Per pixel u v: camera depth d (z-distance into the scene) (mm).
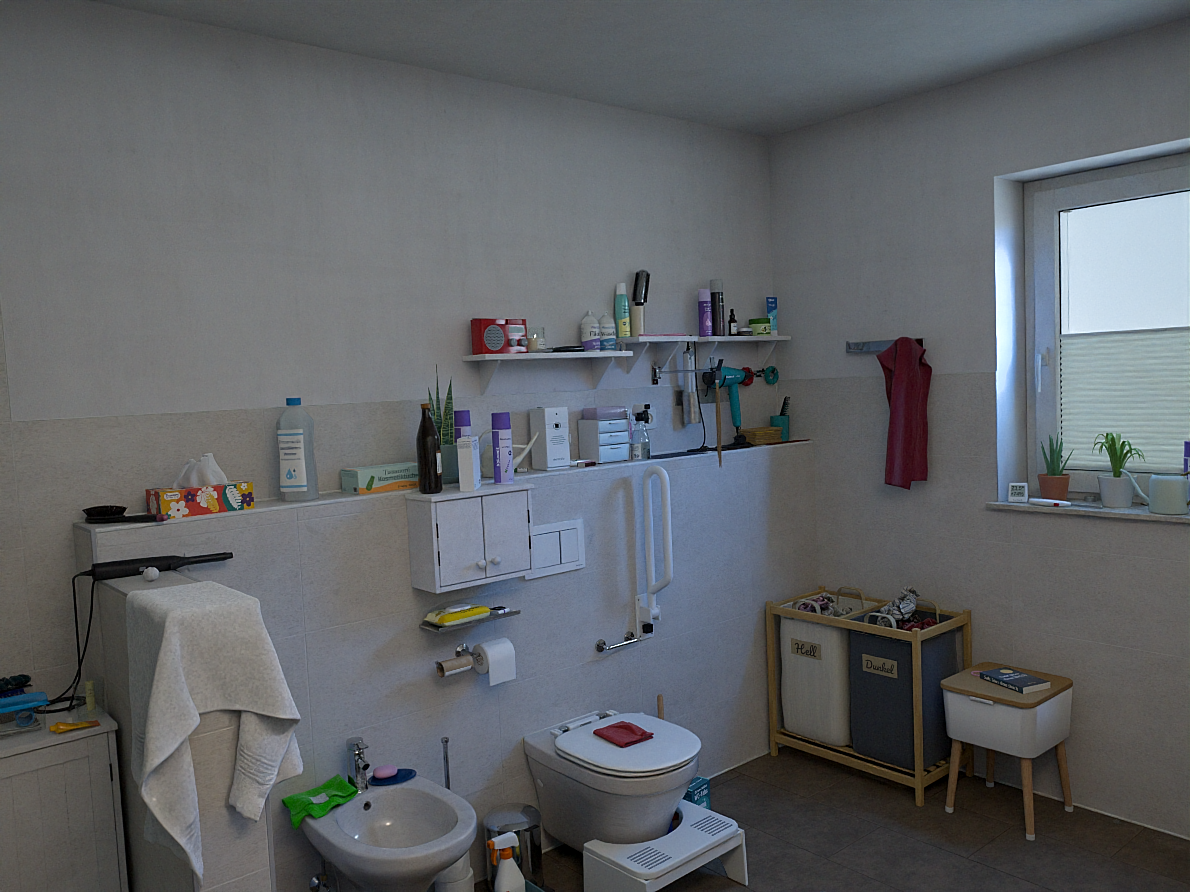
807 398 3942
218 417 2554
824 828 3146
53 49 2289
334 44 2706
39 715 2198
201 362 2531
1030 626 3299
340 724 2605
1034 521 3258
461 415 2972
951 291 3431
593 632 3187
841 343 3806
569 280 3331
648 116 3554
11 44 2233
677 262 3672
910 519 3622
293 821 2403
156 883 2016
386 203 2868
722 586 3597
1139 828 3050
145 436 2436
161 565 2237
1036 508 3219
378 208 2852
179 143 2481
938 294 3470
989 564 3395
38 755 2032
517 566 2806
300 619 2524
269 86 2630
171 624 1753
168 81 2460
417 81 2926
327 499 2590
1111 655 3100
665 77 3142
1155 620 2990
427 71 2947
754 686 3733
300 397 2710
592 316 3315
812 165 3842
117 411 2401
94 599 2219
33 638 2285
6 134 2231
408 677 2738
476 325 2991
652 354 3598
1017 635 3337
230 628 1812
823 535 3937
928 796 3344
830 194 3788
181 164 2486
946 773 3374
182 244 2492
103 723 2123
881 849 2992
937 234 3454
